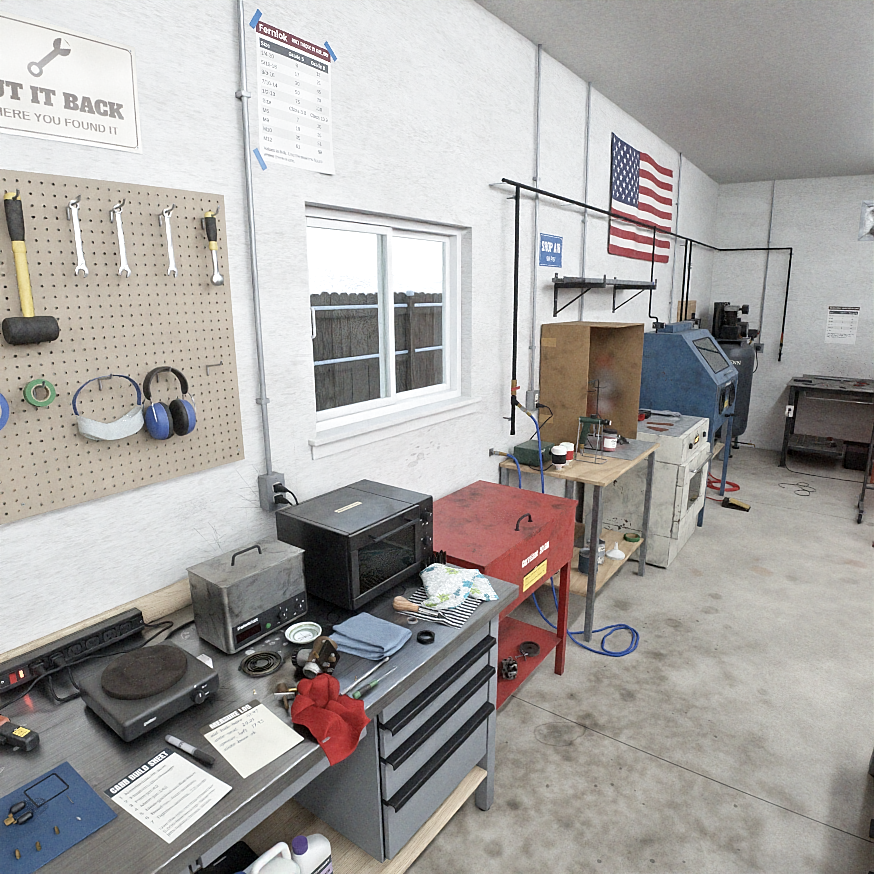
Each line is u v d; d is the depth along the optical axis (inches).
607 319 164.28
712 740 91.35
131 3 52.72
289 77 68.41
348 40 75.09
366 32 77.39
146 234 56.92
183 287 61.00
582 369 127.04
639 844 73.43
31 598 53.42
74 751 44.18
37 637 54.24
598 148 144.36
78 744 44.94
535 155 119.17
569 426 131.61
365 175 81.33
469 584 69.63
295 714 47.32
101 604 59.15
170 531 64.65
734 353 244.99
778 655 113.04
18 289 48.46
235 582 56.16
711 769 85.44
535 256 122.90
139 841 36.59
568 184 133.24
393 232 93.53
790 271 247.22
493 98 104.10
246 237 67.38
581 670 110.34
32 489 51.60
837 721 94.03
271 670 54.80
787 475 227.91
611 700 101.72
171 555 65.15
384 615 64.98
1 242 46.84
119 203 54.31
